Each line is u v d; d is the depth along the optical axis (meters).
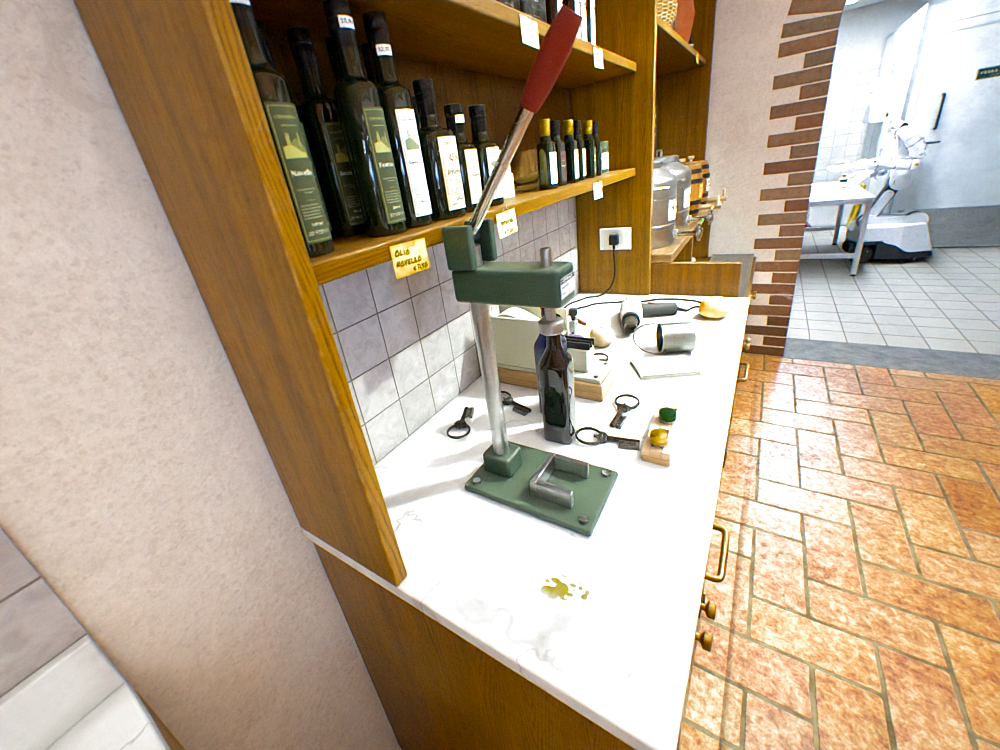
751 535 1.571
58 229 0.447
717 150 2.486
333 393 0.465
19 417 0.438
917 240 3.957
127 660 0.544
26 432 0.444
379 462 0.873
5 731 0.440
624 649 0.481
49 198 0.439
